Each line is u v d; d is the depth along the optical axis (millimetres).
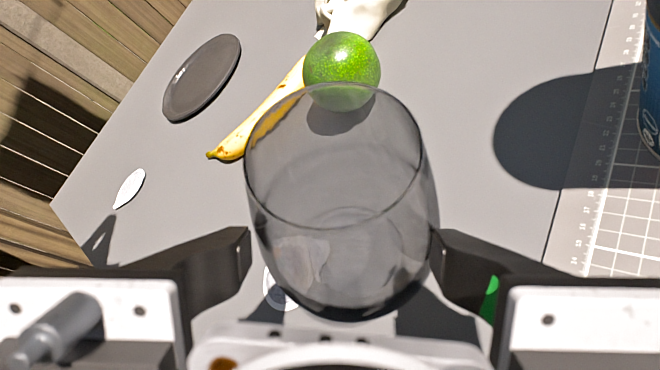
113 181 599
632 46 233
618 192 201
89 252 530
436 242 147
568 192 215
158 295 83
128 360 80
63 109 1424
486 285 126
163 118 603
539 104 253
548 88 254
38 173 1416
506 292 86
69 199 674
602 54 241
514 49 284
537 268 115
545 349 83
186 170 483
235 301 327
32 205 1428
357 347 57
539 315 81
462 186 256
